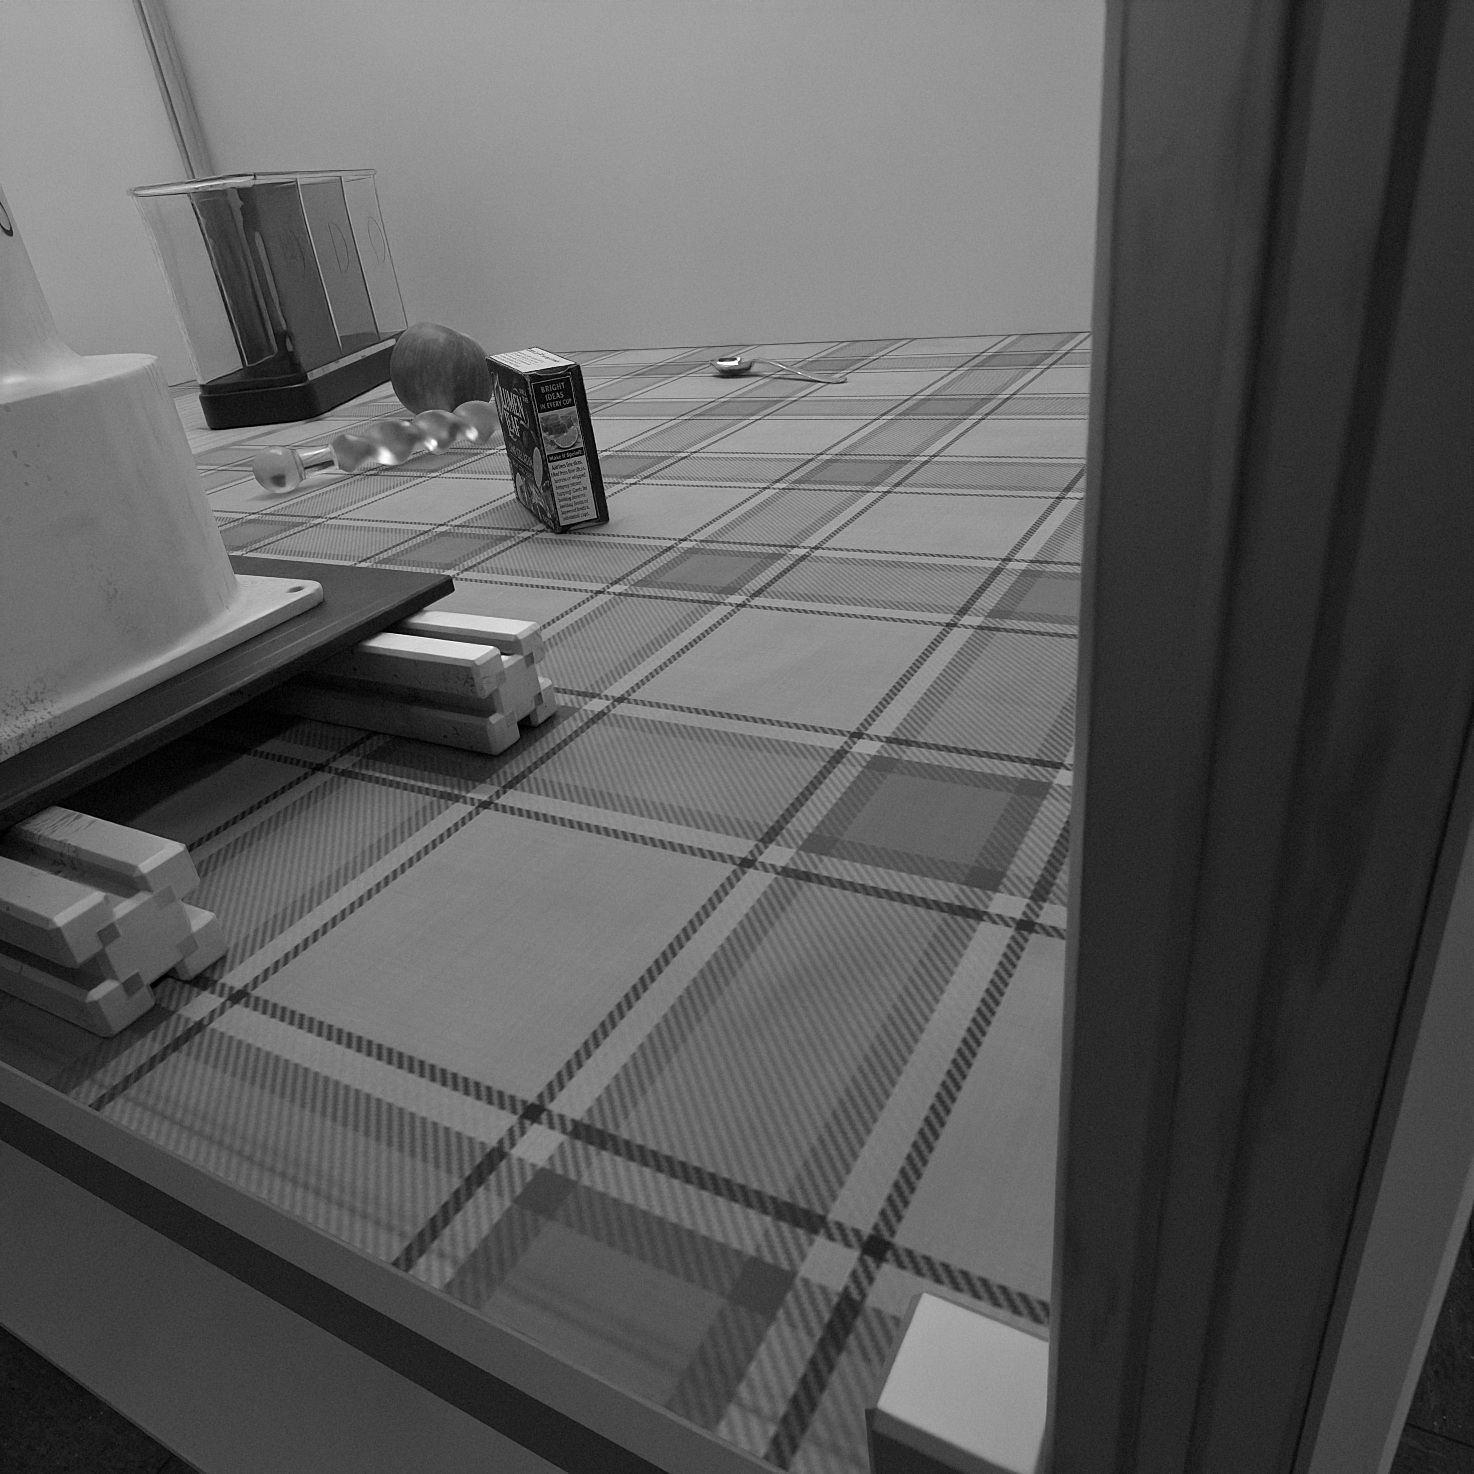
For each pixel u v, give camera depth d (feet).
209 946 0.752
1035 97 2.476
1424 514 0.167
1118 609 0.198
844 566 1.350
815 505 1.602
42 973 0.710
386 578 1.128
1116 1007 0.240
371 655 1.011
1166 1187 0.278
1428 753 0.183
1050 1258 0.492
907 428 1.971
